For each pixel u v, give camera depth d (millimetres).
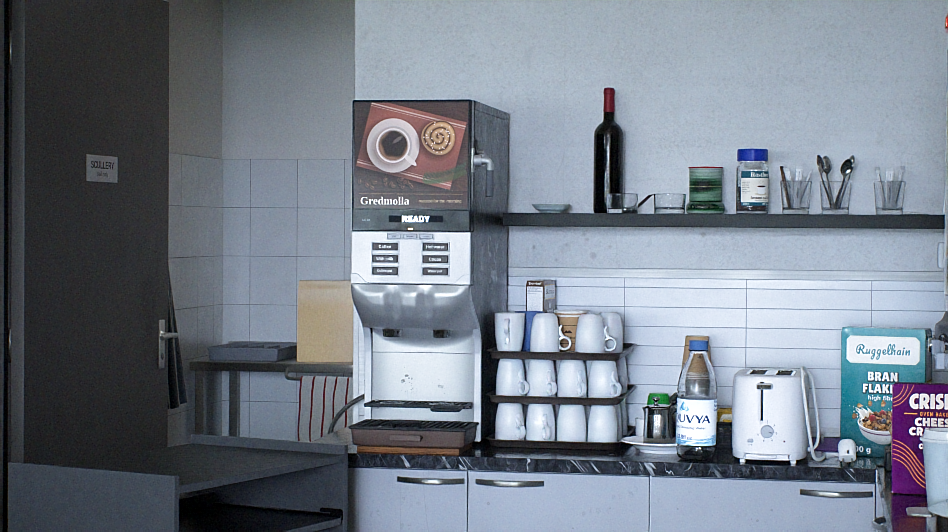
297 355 7263
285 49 7703
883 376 4238
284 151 7711
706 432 4147
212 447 4124
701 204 4574
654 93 4722
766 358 4675
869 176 4631
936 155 4602
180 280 7252
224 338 7763
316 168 7682
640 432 4463
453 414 4427
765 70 4672
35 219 5337
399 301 4271
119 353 5902
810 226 4452
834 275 4638
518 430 4420
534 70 4775
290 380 7716
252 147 7735
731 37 4685
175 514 3499
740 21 4681
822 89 4648
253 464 3833
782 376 4109
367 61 4852
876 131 4626
